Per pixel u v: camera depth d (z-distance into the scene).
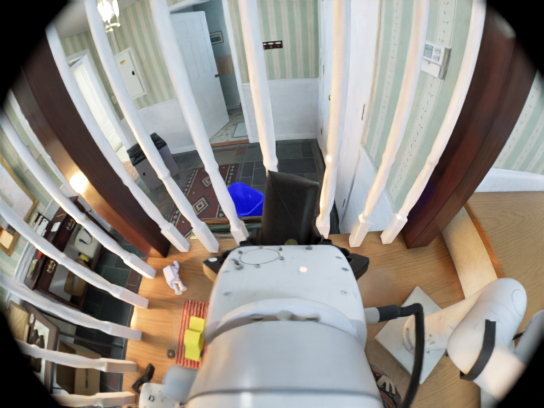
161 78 1.881
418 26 0.138
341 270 0.122
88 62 1.227
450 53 0.263
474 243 0.389
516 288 0.132
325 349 0.051
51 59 0.129
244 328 0.062
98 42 0.133
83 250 1.337
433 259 0.498
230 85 3.337
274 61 1.852
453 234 0.489
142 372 0.348
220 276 0.122
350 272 0.122
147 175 1.913
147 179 1.937
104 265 1.612
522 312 0.106
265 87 0.230
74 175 0.283
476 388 0.202
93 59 1.276
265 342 0.053
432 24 0.270
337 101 0.240
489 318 0.132
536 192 0.370
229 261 0.143
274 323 0.062
